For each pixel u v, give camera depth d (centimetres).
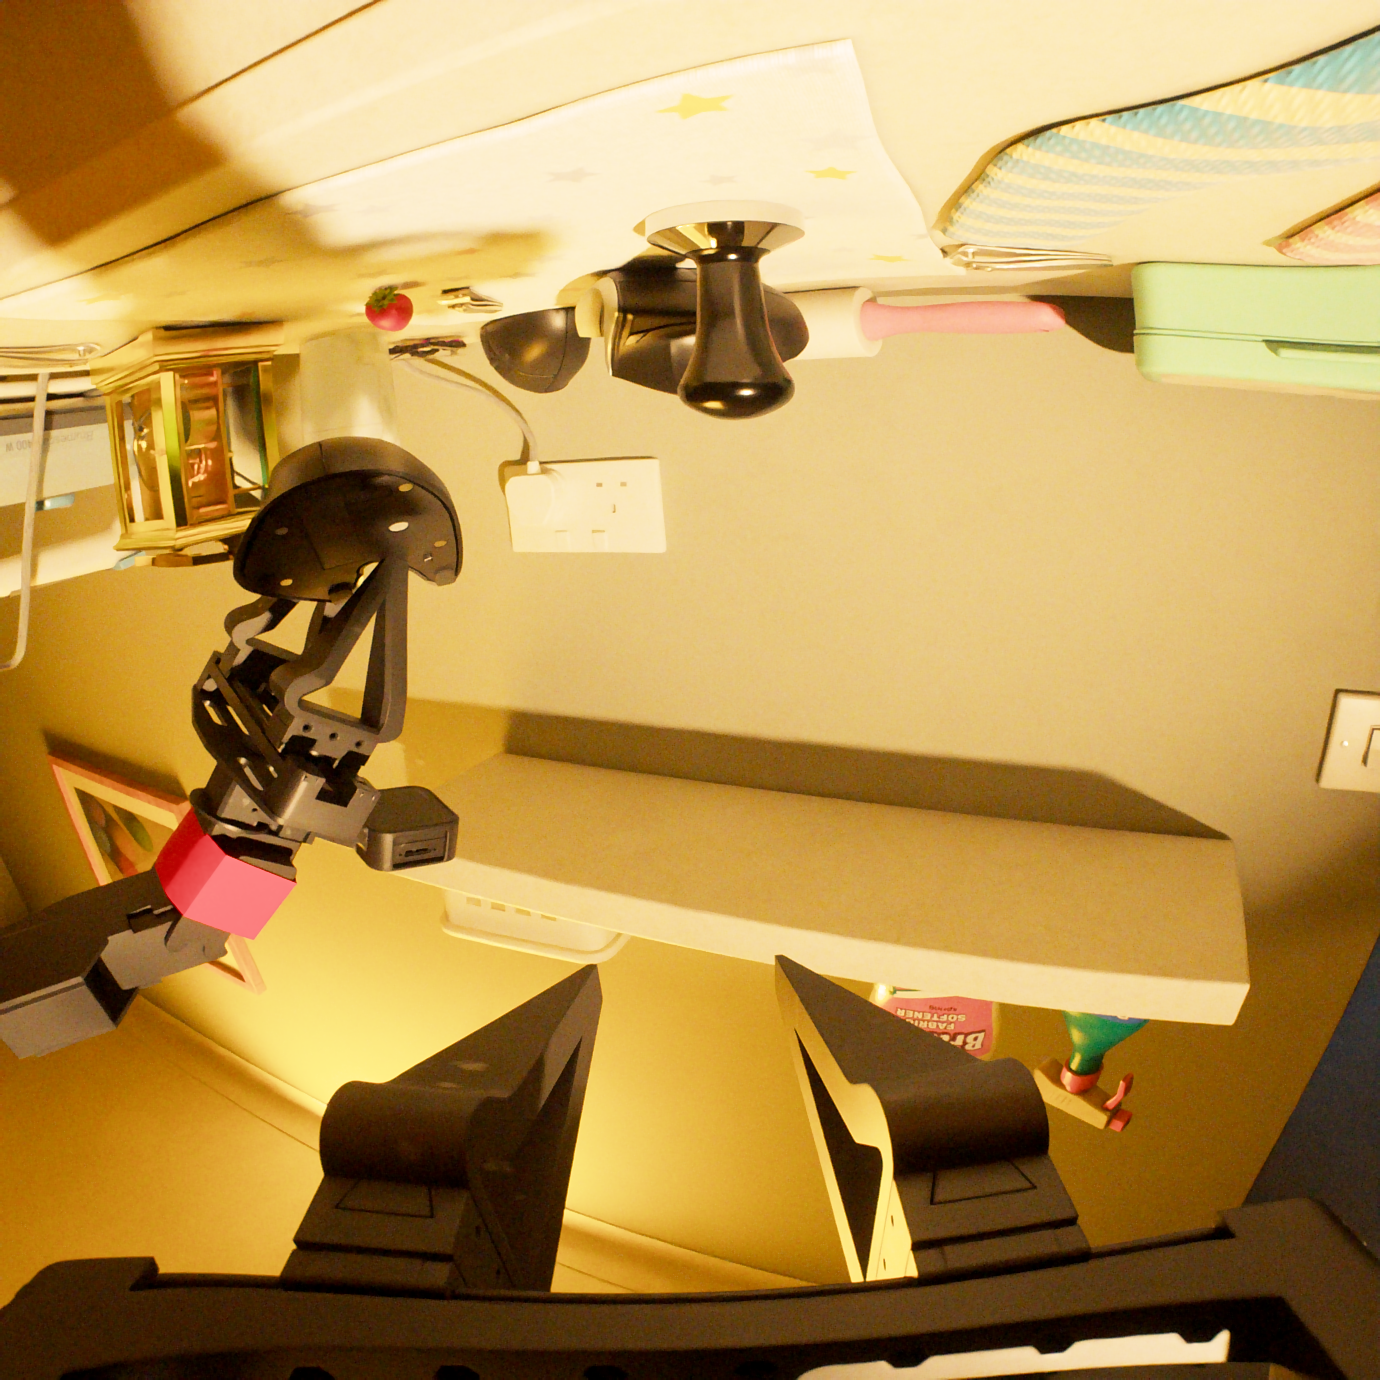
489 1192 11.6
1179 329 34.5
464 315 49.5
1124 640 58.0
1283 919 59.0
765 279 43.9
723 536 68.2
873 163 21.0
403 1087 9.9
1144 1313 6.4
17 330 28.5
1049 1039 72.5
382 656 32.9
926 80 14.9
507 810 73.0
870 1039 12.1
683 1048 92.9
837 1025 12.7
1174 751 59.1
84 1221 121.2
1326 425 46.0
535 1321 6.7
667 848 65.3
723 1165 100.0
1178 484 52.4
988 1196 8.1
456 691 86.3
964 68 14.1
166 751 119.1
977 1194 8.1
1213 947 46.2
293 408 82.5
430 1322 6.7
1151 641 57.2
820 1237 99.5
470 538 78.6
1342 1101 132.7
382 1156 8.7
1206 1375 7.5
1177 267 33.3
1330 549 48.9
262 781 31.5
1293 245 25.4
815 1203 96.3
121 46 17.5
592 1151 111.4
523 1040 12.6
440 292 40.3
